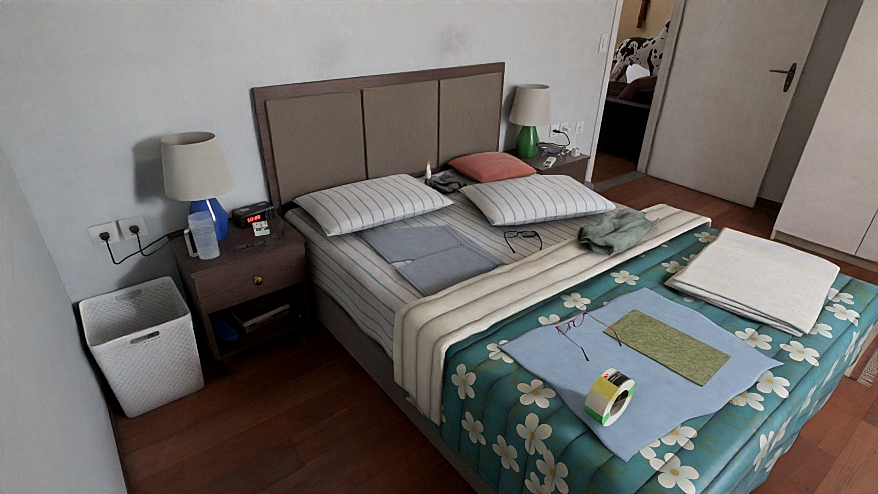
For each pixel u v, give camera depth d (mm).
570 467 1047
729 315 1493
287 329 2118
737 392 1204
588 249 1797
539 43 2873
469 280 1594
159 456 1704
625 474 999
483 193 2193
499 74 2709
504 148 3045
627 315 1476
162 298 2060
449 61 2524
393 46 2291
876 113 2631
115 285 1949
